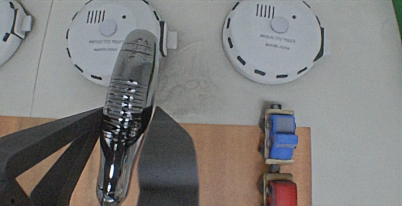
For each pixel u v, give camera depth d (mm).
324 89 299
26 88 303
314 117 292
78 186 277
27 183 277
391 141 284
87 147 125
